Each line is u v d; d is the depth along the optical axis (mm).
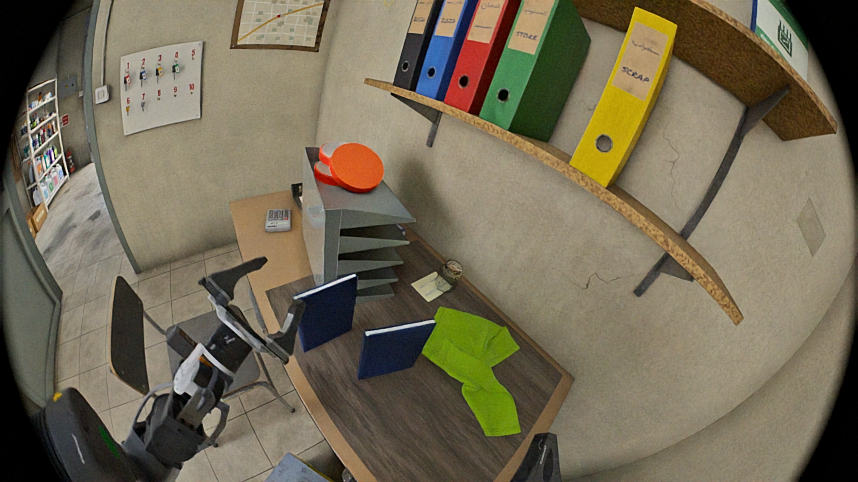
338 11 1089
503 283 853
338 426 448
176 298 1100
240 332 261
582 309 662
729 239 314
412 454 444
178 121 851
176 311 1044
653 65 213
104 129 471
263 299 622
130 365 312
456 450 473
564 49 372
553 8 279
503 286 856
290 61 1144
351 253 674
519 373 688
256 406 912
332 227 501
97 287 748
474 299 887
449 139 848
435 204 985
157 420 133
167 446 127
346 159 630
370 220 543
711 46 153
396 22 834
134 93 531
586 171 354
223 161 1237
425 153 947
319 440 912
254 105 1174
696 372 402
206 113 973
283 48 1051
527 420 568
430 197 994
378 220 555
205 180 1206
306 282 722
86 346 475
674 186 404
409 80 561
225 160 1244
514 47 360
